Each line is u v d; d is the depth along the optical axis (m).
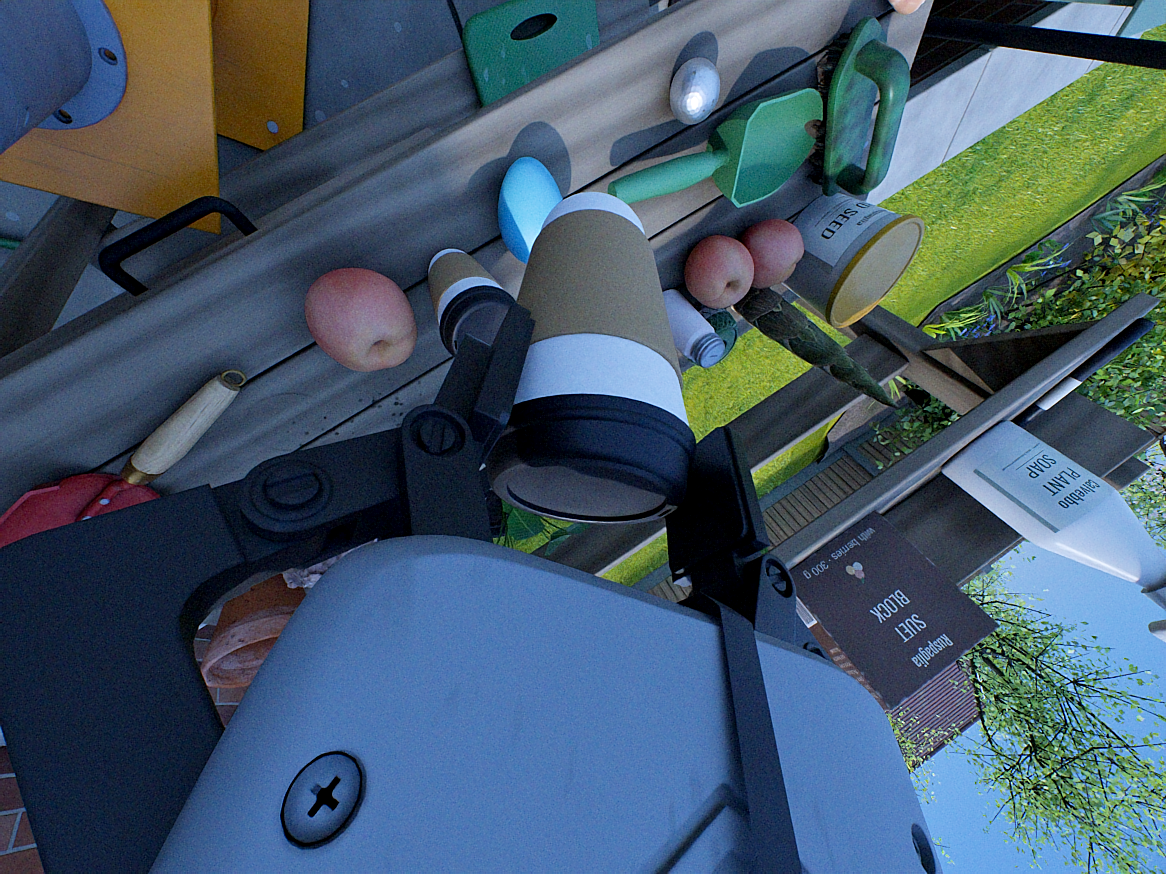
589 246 0.123
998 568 29.816
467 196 0.331
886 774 0.062
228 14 0.691
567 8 0.669
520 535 0.414
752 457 0.572
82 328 0.280
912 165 1.154
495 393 0.077
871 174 0.437
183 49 0.296
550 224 0.138
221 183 0.630
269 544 0.054
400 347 0.318
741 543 0.101
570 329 0.104
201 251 0.357
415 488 0.060
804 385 0.611
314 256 0.307
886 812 0.057
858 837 0.052
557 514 0.137
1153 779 7.469
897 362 0.593
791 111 0.414
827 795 0.053
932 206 2.379
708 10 0.325
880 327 0.615
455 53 0.661
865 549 0.380
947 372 0.552
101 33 0.270
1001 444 0.389
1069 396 0.482
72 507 0.336
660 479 0.099
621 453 0.093
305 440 0.409
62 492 0.323
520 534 0.413
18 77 0.194
